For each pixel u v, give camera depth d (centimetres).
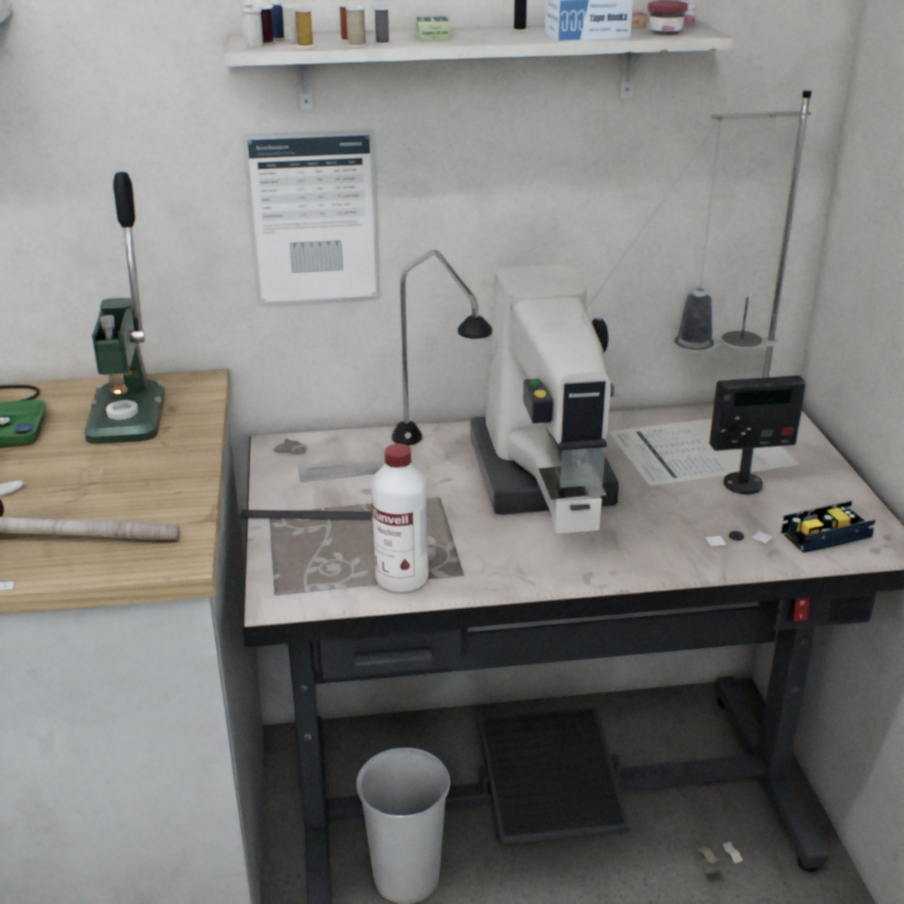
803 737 245.6
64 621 162.5
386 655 176.9
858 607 190.7
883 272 197.5
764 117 197.7
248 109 193.7
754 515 196.1
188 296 208.5
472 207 207.3
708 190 211.6
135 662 167.7
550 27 183.5
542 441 196.2
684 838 231.4
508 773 230.2
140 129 193.0
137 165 195.8
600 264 216.0
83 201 197.6
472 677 262.1
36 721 170.7
